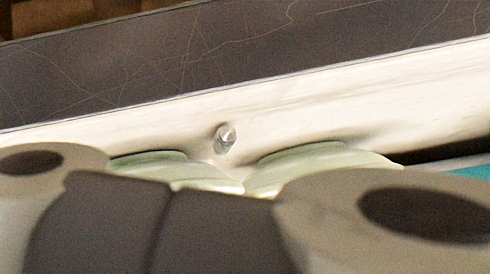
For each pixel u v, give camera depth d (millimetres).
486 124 290
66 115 156
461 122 270
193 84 153
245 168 304
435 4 151
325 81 157
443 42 145
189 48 160
